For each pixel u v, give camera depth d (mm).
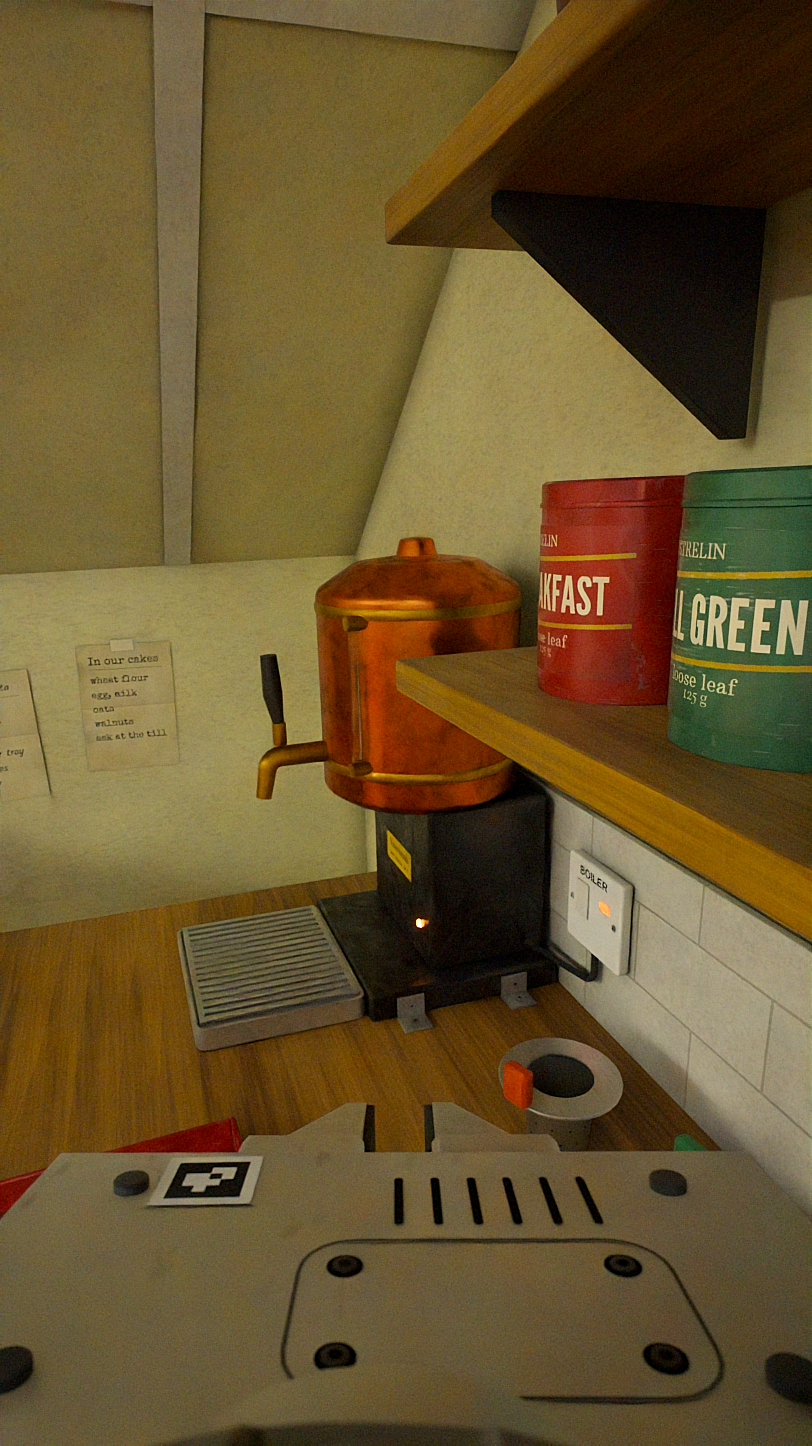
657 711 432
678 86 333
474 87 759
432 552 781
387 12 687
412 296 953
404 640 720
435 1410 74
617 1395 91
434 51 725
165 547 1270
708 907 608
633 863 695
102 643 1325
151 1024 805
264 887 1523
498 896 819
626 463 658
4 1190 584
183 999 845
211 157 766
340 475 1211
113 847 1419
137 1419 90
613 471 676
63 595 1289
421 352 1030
